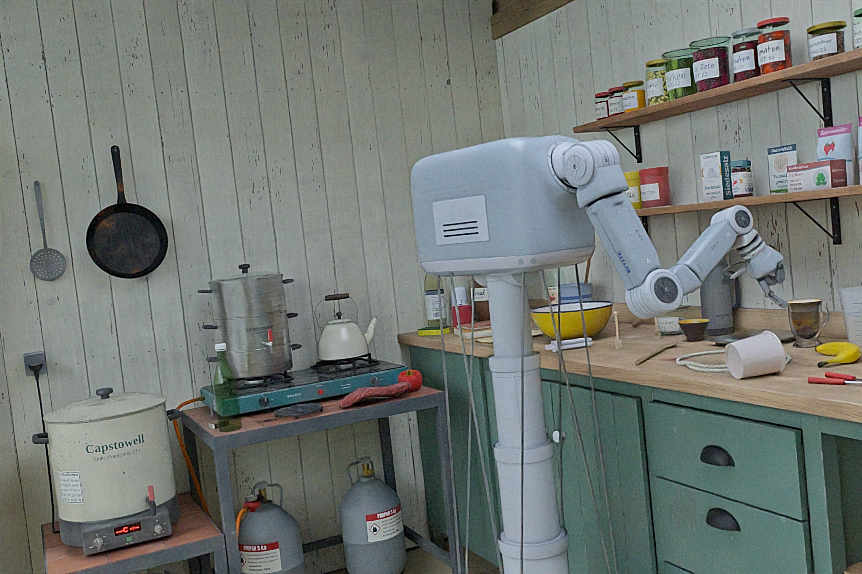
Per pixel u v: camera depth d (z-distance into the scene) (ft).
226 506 8.556
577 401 7.998
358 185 11.214
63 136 9.662
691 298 9.191
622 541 7.638
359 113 11.211
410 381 9.733
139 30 10.007
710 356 7.275
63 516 8.582
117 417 8.445
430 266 6.912
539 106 11.315
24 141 9.490
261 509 9.684
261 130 10.646
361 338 10.289
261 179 10.650
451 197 6.579
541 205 6.097
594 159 5.888
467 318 10.944
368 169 11.273
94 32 9.794
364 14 11.229
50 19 9.595
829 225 7.536
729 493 6.365
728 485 6.364
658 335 8.573
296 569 9.642
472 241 6.437
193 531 8.749
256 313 9.539
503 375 6.708
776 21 7.292
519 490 6.710
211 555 10.426
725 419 6.306
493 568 10.685
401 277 11.495
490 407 9.550
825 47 6.817
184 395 10.266
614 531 7.728
